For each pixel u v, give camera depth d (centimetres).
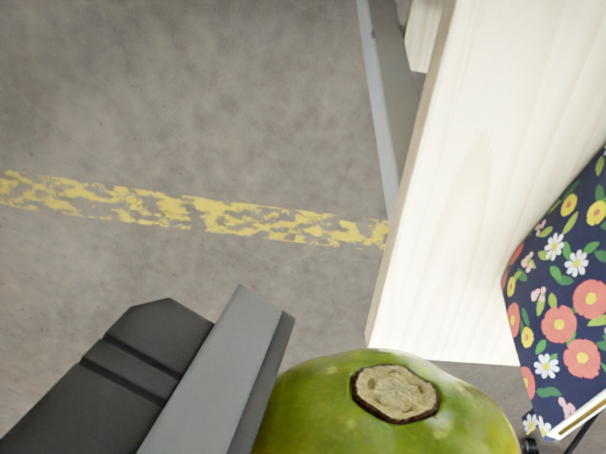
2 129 111.7
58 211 125.1
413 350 49.9
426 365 6.1
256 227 130.7
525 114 34.5
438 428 5.1
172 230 130.1
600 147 36.5
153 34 100.6
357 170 121.6
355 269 141.9
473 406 5.6
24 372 163.5
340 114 112.4
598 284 35.0
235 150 116.6
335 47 103.5
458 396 5.6
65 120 110.7
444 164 36.5
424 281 43.9
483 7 30.2
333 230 132.7
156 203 124.7
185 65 104.4
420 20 75.8
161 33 100.5
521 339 39.9
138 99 108.3
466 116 34.3
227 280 142.0
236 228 130.6
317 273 142.1
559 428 37.7
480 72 32.5
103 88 106.7
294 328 156.4
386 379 5.6
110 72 104.8
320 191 124.8
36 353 157.9
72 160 116.6
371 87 72.4
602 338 35.1
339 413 5.1
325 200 126.5
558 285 37.2
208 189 122.8
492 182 37.8
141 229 129.5
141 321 5.1
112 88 106.8
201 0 97.3
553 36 31.5
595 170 36.0
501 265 43.2
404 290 44.5
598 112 34.8
